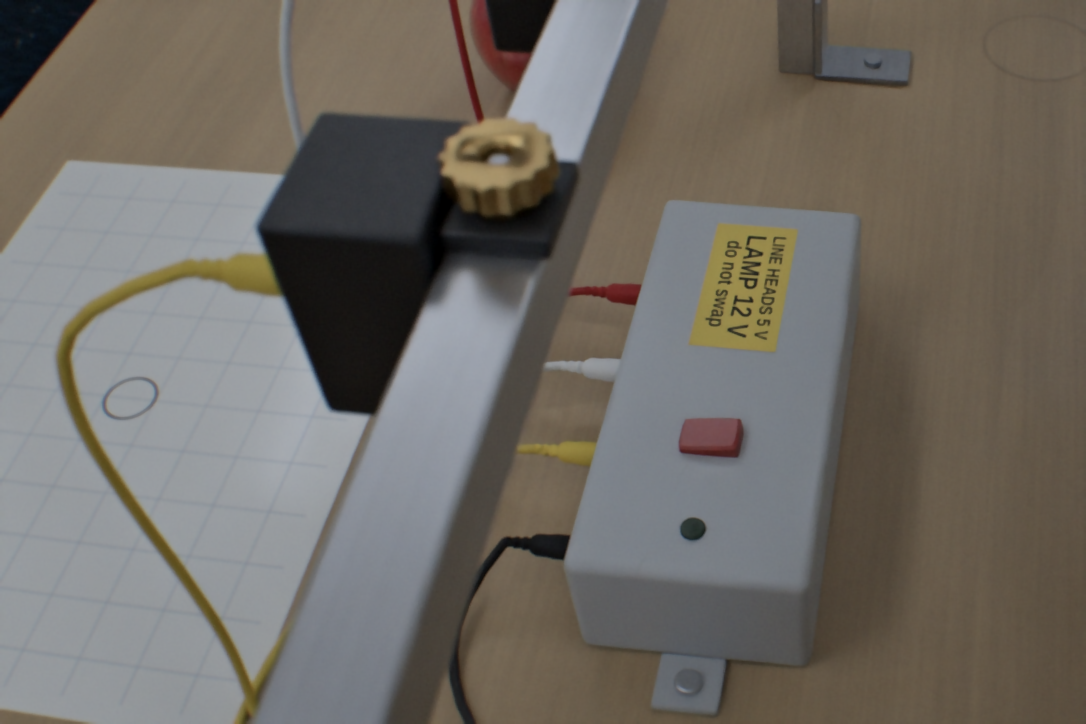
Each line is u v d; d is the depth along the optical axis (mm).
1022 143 711
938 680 501
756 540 476
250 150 700
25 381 590
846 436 578
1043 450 574
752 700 494
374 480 226
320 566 214
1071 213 675
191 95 732
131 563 527
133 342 607
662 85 740
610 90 303
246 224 661
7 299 624
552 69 304
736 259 570
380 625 207
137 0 795
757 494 489
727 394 521
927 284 640
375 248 256
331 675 201
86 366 597
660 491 489
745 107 728
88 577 521
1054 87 744
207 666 497
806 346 538
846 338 556
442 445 232
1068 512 553
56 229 658
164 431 572
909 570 533
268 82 740
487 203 255
